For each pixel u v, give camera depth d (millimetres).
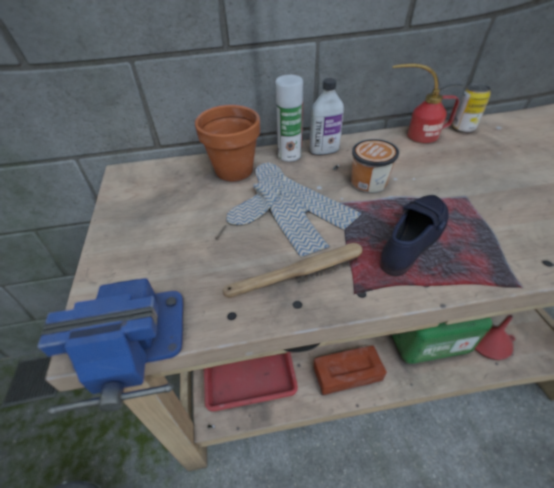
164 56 818
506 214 753
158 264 701
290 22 808
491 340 1174
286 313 605
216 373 1193
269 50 842
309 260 637
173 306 611
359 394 1127
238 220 777
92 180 1009
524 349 1207
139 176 924
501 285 625
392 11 828
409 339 1107
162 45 799
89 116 882
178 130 943
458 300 608
